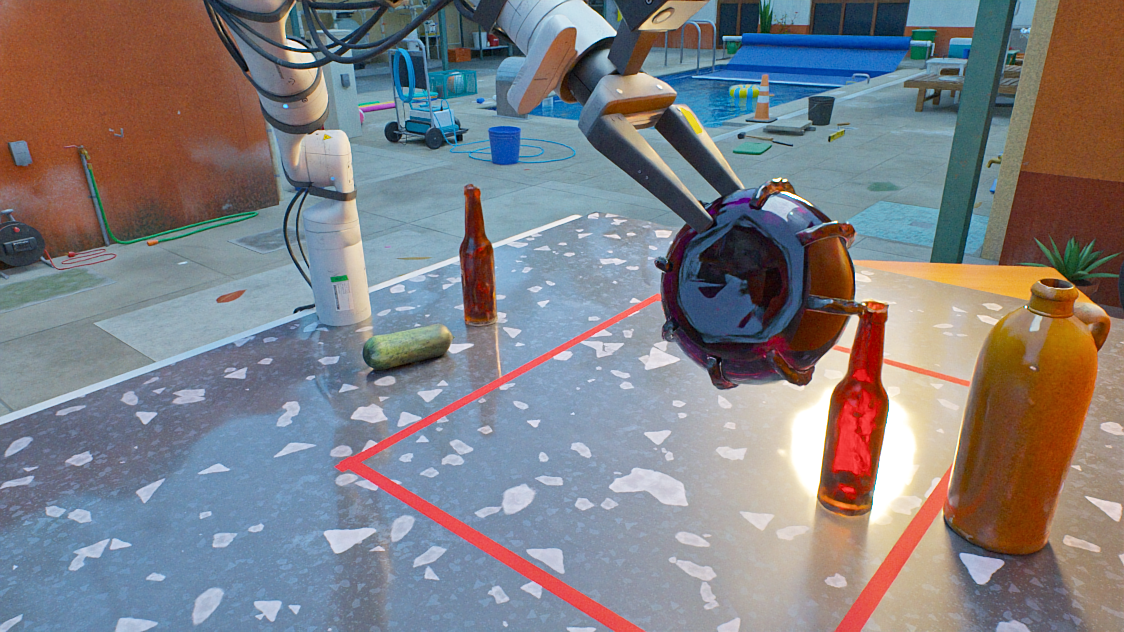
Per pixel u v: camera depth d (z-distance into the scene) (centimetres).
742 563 78.9
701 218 61.3
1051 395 71.6
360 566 79.7
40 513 89.1
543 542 82.4
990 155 630.6
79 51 423.9
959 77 818.2
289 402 111.3
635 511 86.9
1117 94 320.9
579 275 156.5
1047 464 74.5
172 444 101.8
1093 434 99.5
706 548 81.1
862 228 460.6
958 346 123.4
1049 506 77.2
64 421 107.9
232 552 82.1
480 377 117.0
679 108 69.4
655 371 117.6
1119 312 340.1
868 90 990.6
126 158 454.8
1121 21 312.7
